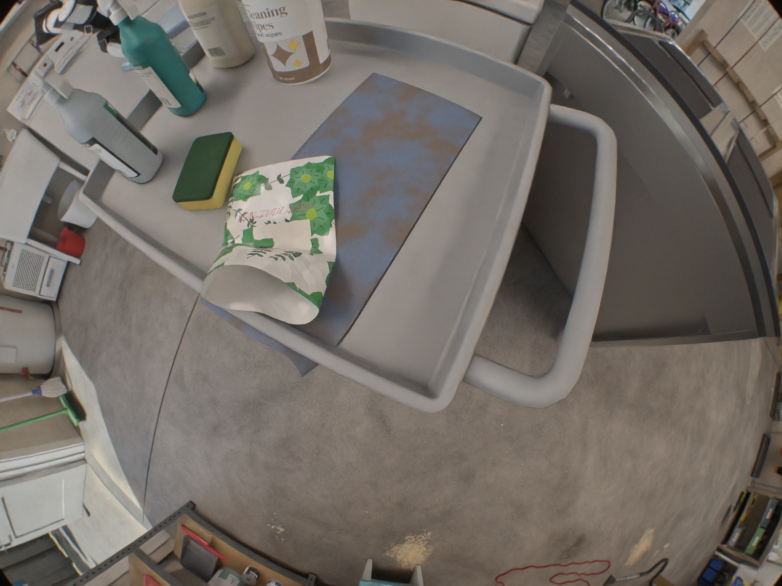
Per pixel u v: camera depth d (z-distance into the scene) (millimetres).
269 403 1022
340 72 317
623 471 960
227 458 975
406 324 263
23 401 607
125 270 1106
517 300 1099
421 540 928
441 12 459
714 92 318
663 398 1019
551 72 453
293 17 205
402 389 215
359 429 1013
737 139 279
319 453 993
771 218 278
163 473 939
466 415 1024
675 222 378
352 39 325
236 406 1016
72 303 1068
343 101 303
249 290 246
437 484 976
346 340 260
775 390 953
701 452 940
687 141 262
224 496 940
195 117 308
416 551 916
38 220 846
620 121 382
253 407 1018
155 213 282
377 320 263
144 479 922
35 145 446
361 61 322
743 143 283
